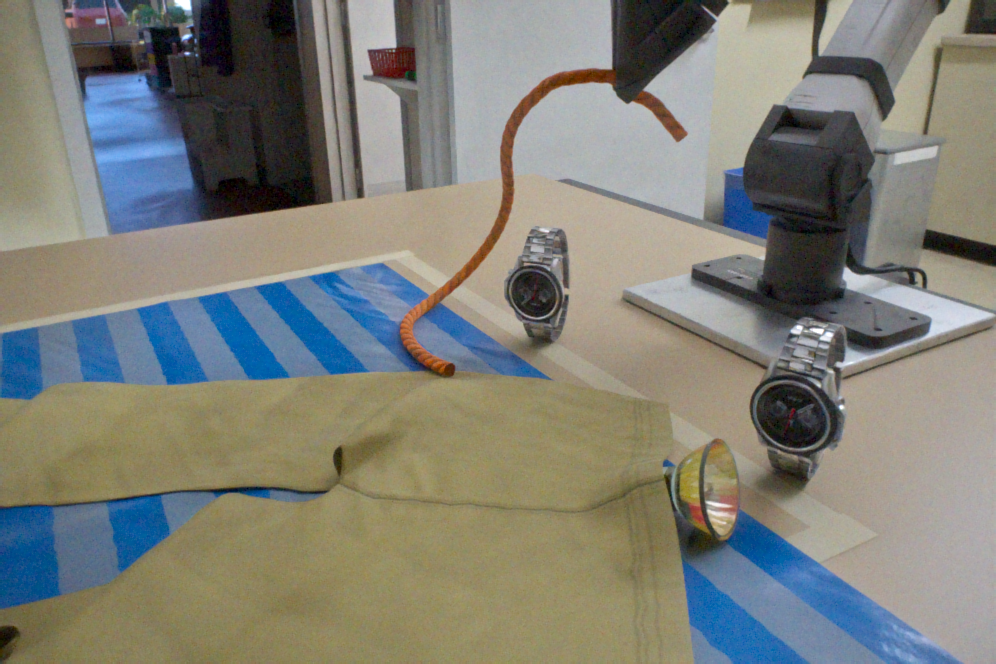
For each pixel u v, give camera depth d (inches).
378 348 24.95
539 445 19.21
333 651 13.30
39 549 16.05
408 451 18.70
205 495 17.59
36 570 15.57
